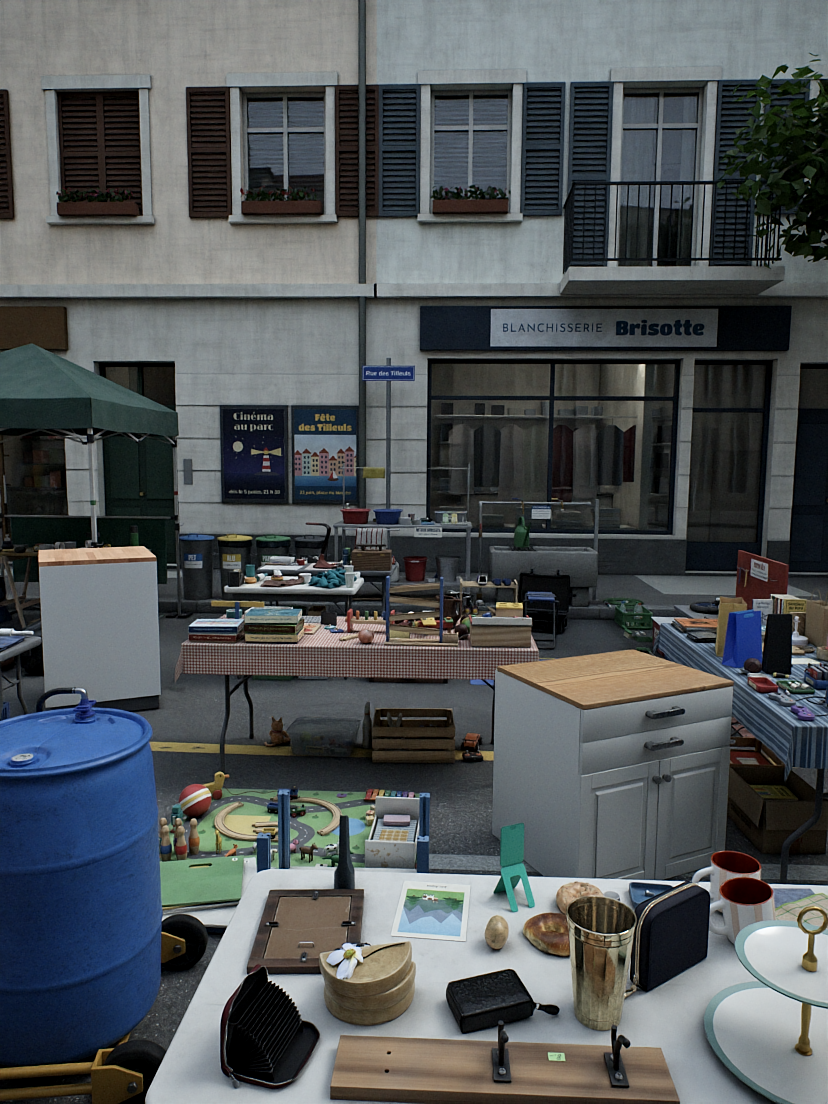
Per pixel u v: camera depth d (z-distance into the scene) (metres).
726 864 1.469
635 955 1.215
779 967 1.069
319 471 10.901
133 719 2.369
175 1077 1.036
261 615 4.004
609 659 3.576
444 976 1.243
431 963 1.275
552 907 1.438
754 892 1.363
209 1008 1.166
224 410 10.862
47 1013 2.016
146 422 7.338
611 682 3.199
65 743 2.112
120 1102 2.010
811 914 1.408
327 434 10.837
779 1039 1.102
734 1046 1.086
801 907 1.430
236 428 10.883
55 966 2.005
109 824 2.056
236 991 1.059
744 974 1.253
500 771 3.460
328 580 5.965
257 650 3.983
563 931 1.324
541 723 3.155
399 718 4.422
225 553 8.601
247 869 3.110
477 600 8.568
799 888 1.501
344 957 1.141
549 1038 1.111
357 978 1.120
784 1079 1.031
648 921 1.198
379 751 4.362
